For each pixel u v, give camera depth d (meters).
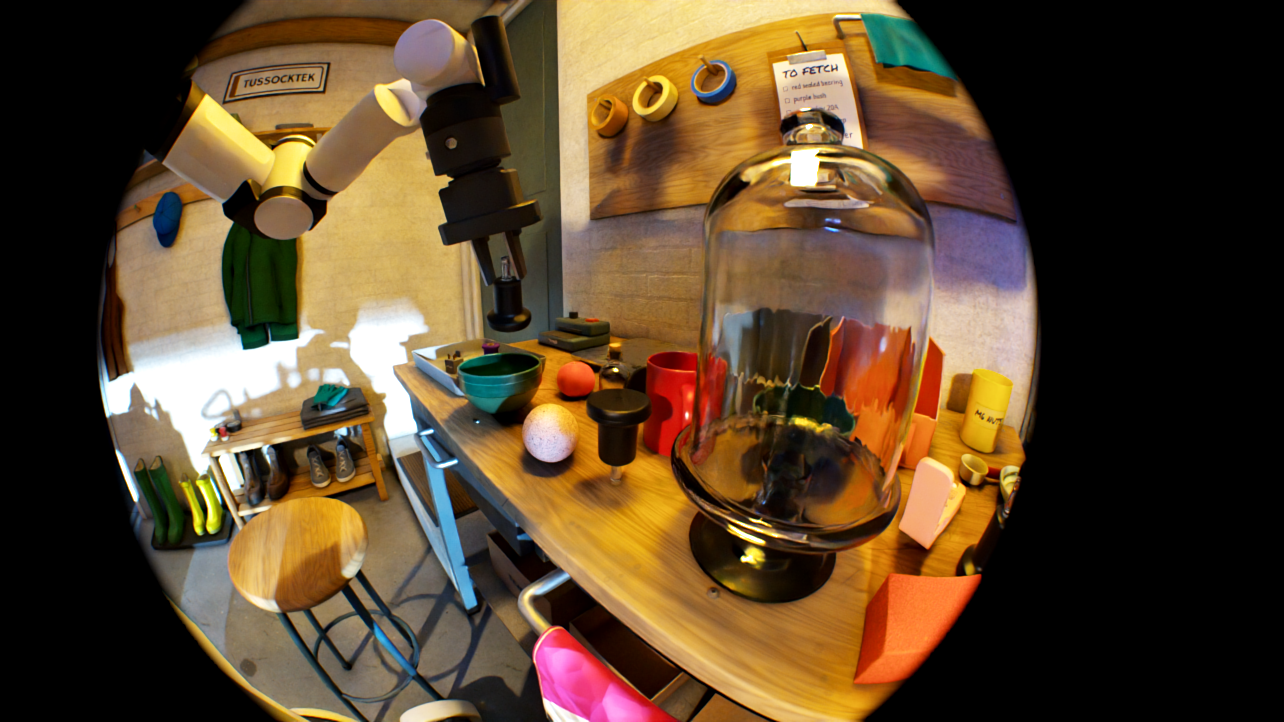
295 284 1.269
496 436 0.396
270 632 0.587
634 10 0.671
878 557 0.157
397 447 1.643
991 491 0.139
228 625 0.498
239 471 1.138
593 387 0.514
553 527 0.245
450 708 0.450
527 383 0.417
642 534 0.234
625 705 0.136
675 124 0.673
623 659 0.597
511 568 0.767
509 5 1.114
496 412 0.425
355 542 0.468
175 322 0.896
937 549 0.131
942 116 0.233
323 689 0.474
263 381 1.252
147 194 0.608
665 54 0.653
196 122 0.147
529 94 1.177
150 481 0.704
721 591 0.172
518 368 0.505
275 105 1.006
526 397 0.425
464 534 1.065
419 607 0.888
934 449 0.257
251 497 1.006
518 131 1.278
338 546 0.450
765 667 0.112
